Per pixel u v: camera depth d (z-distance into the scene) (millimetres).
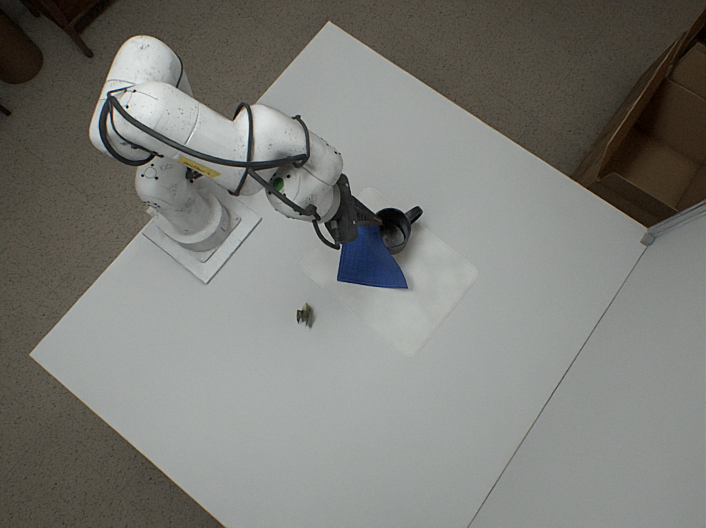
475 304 1043
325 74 1178
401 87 1168
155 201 817
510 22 2062
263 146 625
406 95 1163
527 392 1000
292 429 984
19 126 1955
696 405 585
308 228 1085
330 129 1143
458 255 1066
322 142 688
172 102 560
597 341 971
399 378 1007
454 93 1984
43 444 1671
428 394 1000
